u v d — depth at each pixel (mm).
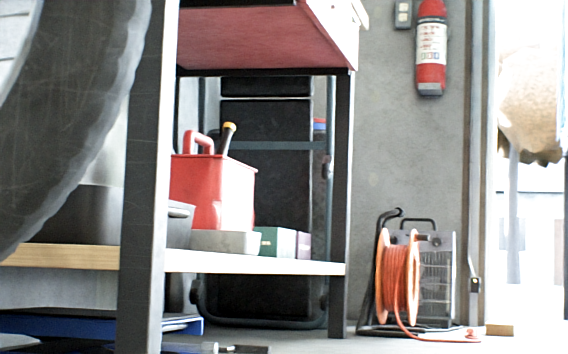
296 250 2307
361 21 2504
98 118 785
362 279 3427
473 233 3241
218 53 2382
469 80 3409
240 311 2763
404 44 3485
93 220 1256
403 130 3451
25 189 775
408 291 2557
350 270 3441
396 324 3244
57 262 1148
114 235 1298
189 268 1253
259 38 2210
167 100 1159
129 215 1130
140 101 1143
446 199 3385
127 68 800
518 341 2615
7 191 773
